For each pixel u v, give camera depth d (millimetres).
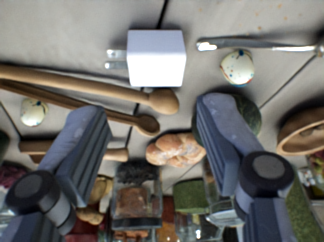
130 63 127
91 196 390
